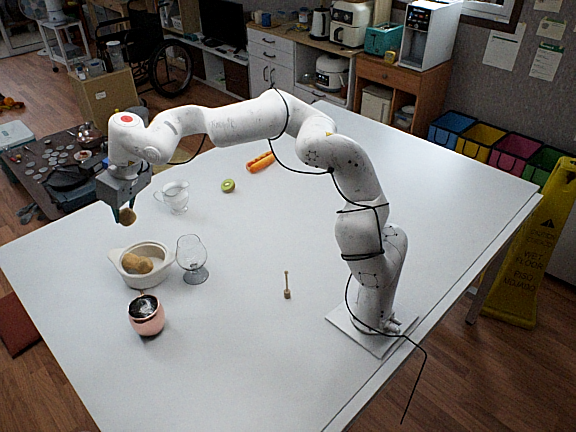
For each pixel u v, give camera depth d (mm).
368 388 995
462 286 1241
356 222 833
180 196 1461
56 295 1219
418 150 1853
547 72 2531
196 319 1152
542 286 2390
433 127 2912
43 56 5676
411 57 2793
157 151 876
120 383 1004
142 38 4375
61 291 1231
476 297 2066
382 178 1682
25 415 1822
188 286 1245
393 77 2859
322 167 842
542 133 2721
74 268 1305
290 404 963
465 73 2918
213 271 1292
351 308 1153
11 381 1949
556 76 2506
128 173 954
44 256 1347
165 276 1254
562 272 2342
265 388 994
